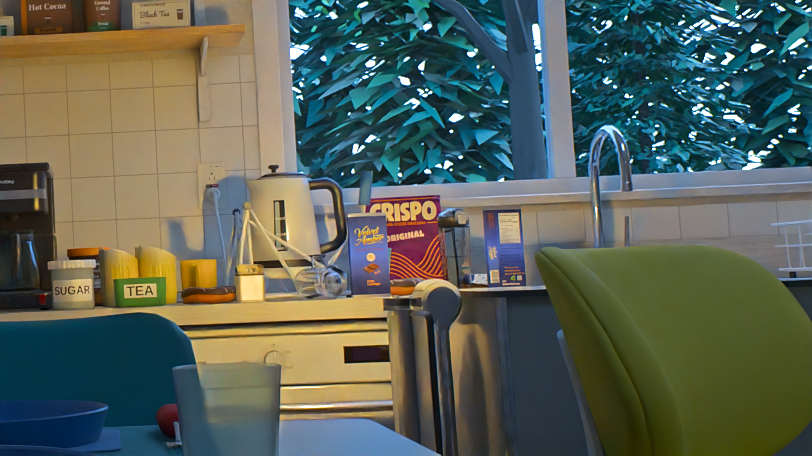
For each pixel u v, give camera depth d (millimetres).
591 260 1519
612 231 3324
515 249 2748
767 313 1582
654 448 1282
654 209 3324
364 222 2770
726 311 1572
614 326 1276
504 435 2012
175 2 3216
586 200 3318
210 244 3358
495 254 2735
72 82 3397
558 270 1321
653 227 3322
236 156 3369
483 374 2116
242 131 3373
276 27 3382
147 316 1910
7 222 3122
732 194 3307
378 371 2728
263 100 3371
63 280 2801
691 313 1556
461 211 2781
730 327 1561
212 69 3386
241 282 2789
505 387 1974
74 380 1914
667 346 1500
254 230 2961
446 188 3450
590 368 1312
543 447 1964
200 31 3190
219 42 3306
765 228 3312
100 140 3385
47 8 3326
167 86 3387
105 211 3373
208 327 2752
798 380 1553
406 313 2145
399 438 1306
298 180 2945
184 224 3363
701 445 1474
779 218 3312
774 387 1540
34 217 3121
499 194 3444
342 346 2733
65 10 3323
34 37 3203
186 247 3360
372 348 2730
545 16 3469
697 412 1478
